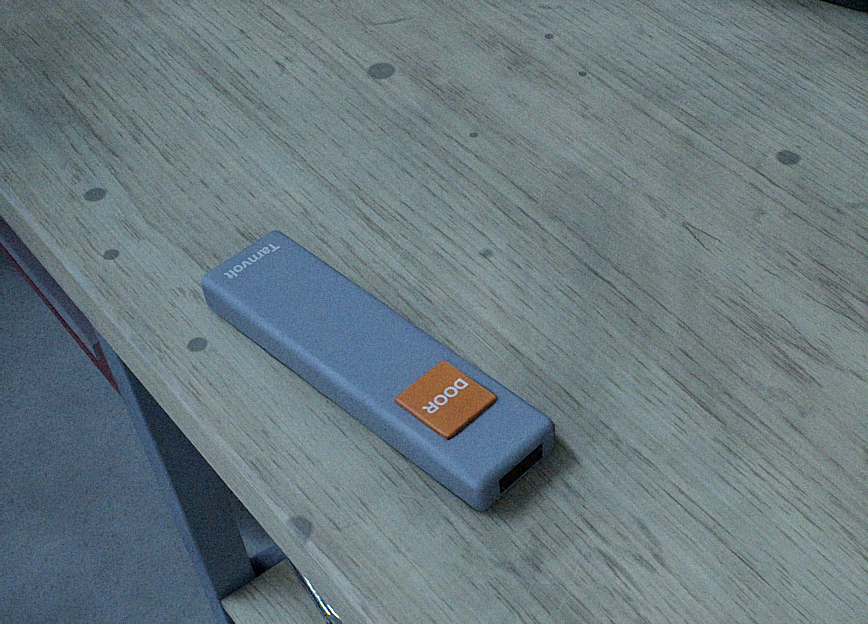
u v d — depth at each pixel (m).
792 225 0.575
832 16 0.686
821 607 0.444
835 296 0.545
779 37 0.673
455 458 0.461
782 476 0.481
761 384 0.512
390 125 0.620
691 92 0.640
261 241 0.536
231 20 0.677
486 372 0.514
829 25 0.681
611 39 0.670
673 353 0.522
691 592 0.447
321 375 0.491
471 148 0.609
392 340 0.499
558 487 0.477
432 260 0.557
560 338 0.527
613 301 0.542
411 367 0.490
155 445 1.008
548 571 0.452
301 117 0.623
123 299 0.539
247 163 0.599
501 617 0.440
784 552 0.459
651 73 0.650
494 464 0.460
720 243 0.566
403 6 0.688
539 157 0.605
